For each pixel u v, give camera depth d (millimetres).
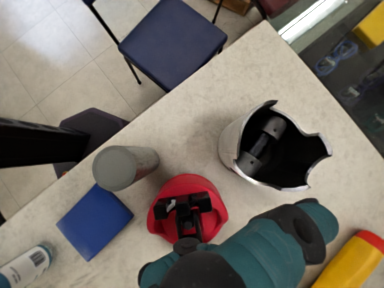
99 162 90
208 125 170
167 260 58
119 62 1117
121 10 1142
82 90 1112
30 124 569
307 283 157
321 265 158
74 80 1118
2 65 1141
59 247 166
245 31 1108
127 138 172
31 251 148
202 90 173
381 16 164
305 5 186
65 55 1132
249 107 170
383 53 379
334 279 141
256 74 172
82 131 830
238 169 119
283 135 142
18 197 1077
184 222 123
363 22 164
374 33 163
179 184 123
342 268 142
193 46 654
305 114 168
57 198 170
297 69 171
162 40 659
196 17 661
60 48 1136
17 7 1168
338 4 204
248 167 125
